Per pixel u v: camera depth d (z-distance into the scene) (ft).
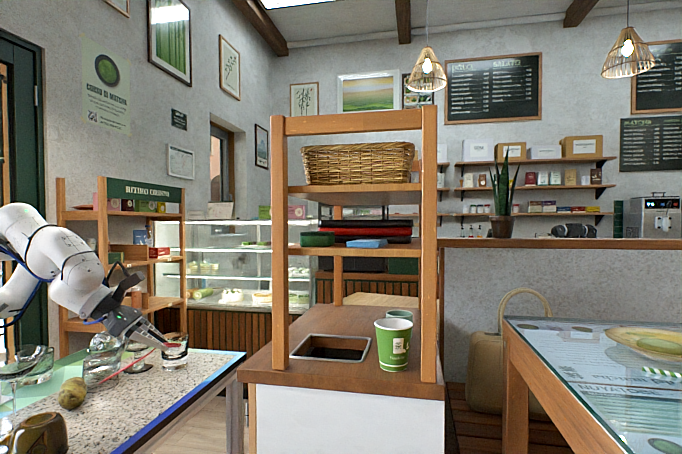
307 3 12.543
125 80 7.928
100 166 7.306
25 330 6.024
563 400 1.459
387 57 14.994
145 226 8.266
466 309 3.840
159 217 8.470
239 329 8.292
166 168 9.233
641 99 13.106
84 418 2.787
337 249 2.413
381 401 2.298
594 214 12.979
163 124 9.121
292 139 15.934
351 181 2.467
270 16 13.742
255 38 14.342
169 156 9.228
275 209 2.397
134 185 6.919
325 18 13.877
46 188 6.290
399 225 2.878
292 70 15.851
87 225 7.020
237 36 12.895
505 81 14.035
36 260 2.572
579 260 3.605
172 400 3.064
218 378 3.575
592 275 3.584
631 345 1.733
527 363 1.981
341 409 2.353
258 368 2.458
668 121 12.955
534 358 1.815
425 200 2.197
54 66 6.378
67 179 6.617
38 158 6.187
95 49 7.188
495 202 3.852
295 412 2.419
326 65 15.533
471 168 14.428
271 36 14.200
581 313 3.613
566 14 13.316
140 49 8.360
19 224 2.645
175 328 8.620
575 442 1.385
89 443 2.470
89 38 7.059
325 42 15.318
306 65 15.715
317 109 15.585
